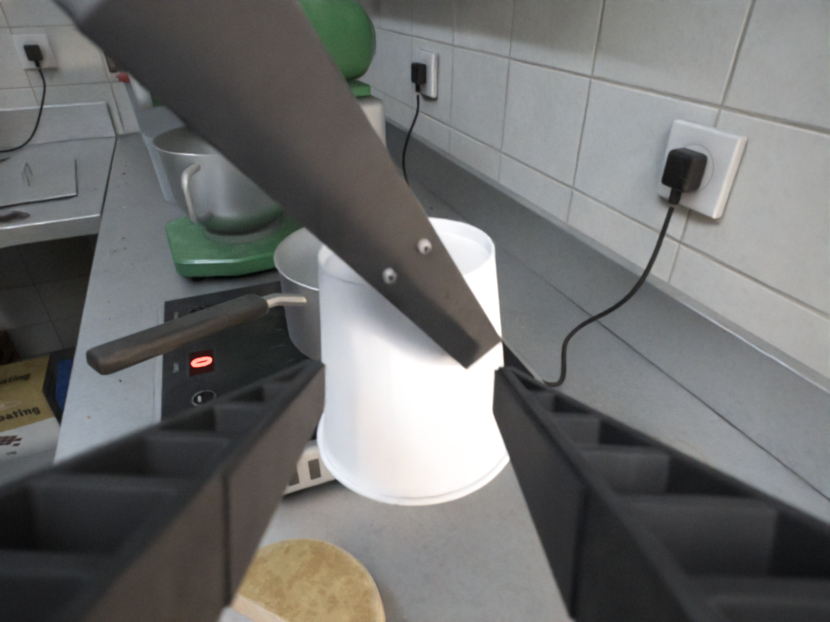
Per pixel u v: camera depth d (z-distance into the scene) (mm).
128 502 59
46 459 1434
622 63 629
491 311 152
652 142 613
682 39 549
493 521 471
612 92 653
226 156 75
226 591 65
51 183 1224
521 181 879
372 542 454
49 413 1411
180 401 508
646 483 75
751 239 527
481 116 951
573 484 66
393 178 91
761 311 533
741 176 522
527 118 826
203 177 767
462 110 1011
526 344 695
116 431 567
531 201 864
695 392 605
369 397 151
